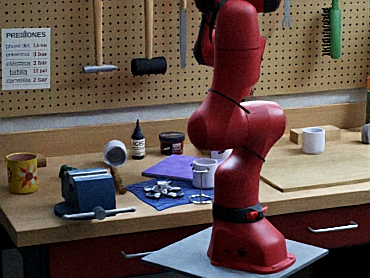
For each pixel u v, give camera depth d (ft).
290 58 11.979
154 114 11.629
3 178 10.533
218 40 8.375
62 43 11.018
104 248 9.466
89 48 11.132
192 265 8.680
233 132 8.421
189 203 9.802
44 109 11.124
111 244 9.480
